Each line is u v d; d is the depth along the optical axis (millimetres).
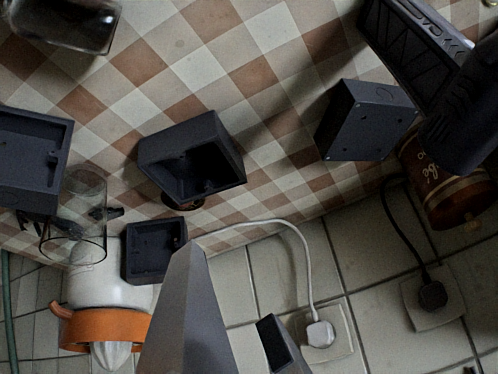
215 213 460
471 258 383
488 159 371
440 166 168
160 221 446
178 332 68
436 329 366
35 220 373
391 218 429
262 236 554
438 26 162
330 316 439
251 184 414
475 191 293
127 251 418
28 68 218
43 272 867
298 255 519
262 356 465
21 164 251
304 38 248
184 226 442
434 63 164
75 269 425
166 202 411
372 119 294
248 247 572
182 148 284
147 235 466
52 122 261
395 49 197
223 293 552
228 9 217
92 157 319
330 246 502
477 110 135
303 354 430
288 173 408
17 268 969
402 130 315
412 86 187
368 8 220
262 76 275
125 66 240
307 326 426
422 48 172
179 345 62
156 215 437
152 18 211
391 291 421
